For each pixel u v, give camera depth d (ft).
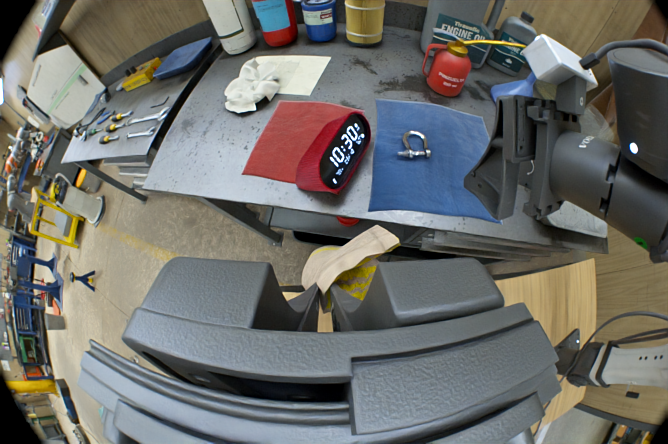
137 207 4.547
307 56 1.615
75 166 4.226
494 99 1.397
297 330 0.172
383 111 1.373
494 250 1.633
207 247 4.159
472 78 1.511
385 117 1.357
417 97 1.420
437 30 1.007
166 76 1.741
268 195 1.224
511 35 1.146
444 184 1.207
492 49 1.433
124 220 4.453
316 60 1.587
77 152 1.672
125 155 1.441
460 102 1.410
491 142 0.478
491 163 0.546
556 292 1.021
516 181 0.462
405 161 1.256
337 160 1.048
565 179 0.334
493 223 1.131
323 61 1.578
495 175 0.541
